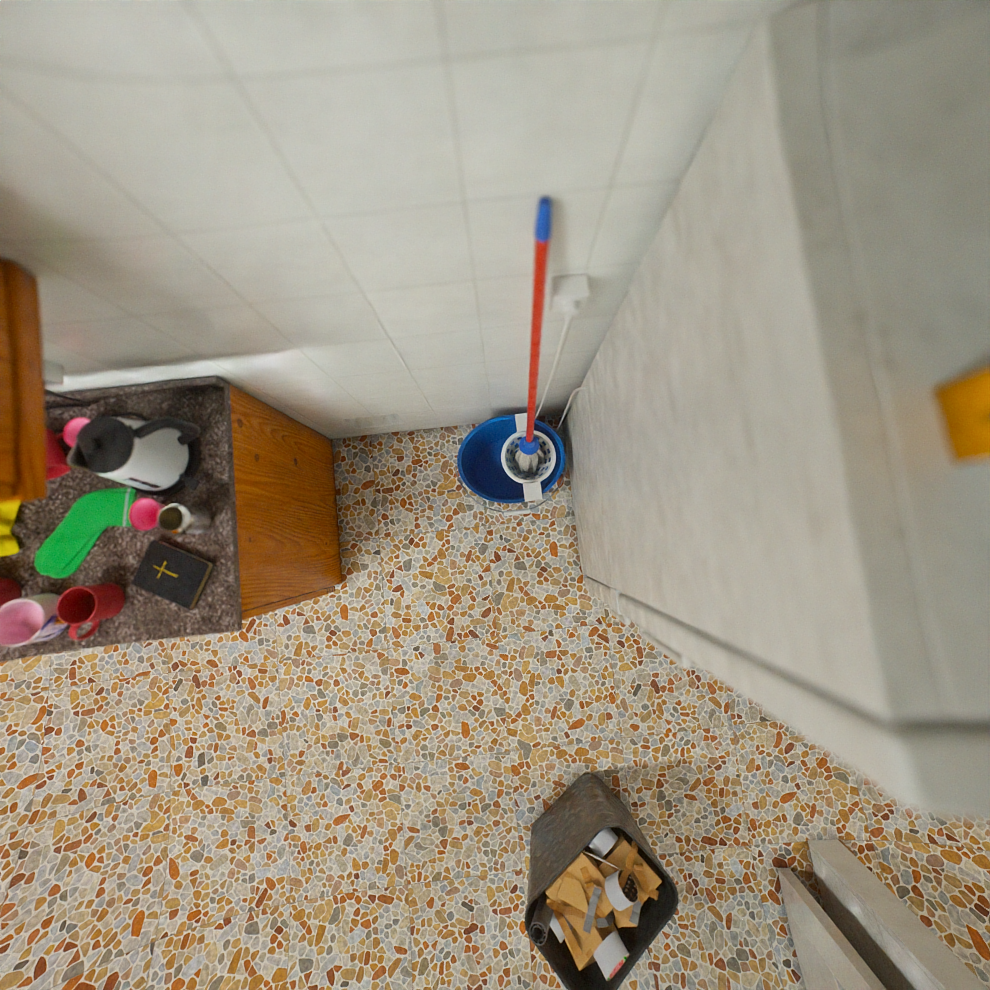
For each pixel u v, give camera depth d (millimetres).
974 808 442
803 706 576
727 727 2222
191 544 1415
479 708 2232
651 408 1005
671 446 914
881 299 486
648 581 1171
